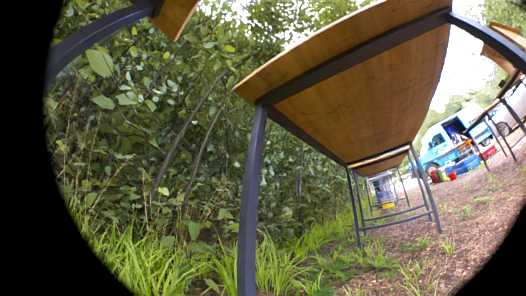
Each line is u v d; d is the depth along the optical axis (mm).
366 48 247
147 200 270
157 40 661
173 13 177
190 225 255
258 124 314
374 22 218
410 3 172
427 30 192
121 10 79
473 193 410
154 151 536
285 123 432
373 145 741
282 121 421
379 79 336
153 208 291
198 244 223
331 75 304
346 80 340
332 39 254
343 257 445
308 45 266
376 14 205
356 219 688
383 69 309
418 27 192
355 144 694
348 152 794
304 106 419
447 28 187
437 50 242
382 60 288
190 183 448
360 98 397
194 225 266
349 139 633
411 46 248
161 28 192
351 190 852
